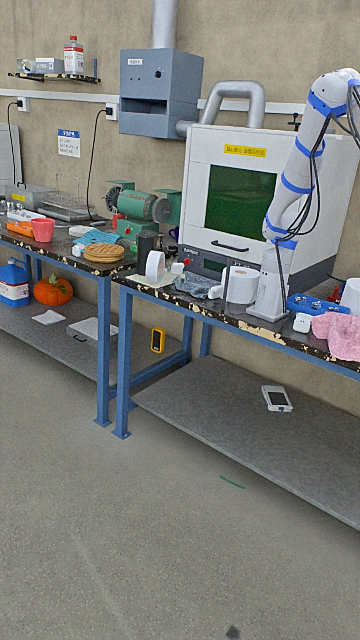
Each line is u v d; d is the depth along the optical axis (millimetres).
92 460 1909
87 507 1679
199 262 1800
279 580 1473
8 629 1271
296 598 1422
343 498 1588
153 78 2000
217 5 1973
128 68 2070
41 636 1261
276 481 1648
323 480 1662
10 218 2496
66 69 2438
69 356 2357
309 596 1432
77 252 1907
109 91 2483
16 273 2812
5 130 2943
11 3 2772
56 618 1307
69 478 1805
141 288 1667
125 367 1919
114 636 1275
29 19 2714
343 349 1248
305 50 1800
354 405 2090
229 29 1969
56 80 2645
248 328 1415
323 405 2125
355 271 1915
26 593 1367
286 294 1451
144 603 1366
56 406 2240
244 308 1525
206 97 2126
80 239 2191
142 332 2700
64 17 2538
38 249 2008
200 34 2059
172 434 2112
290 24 1809
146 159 2453
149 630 1297
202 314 1518
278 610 1382
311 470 1706
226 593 1417
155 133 2075
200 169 1676
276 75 1897
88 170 2759
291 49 1832
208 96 1926
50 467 1852
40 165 3034
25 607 1329
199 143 1648
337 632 1339
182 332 2644
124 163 2560
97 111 2579
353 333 1333
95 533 1578
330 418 2033
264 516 1709
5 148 2978
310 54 1793
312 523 1699
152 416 2227
